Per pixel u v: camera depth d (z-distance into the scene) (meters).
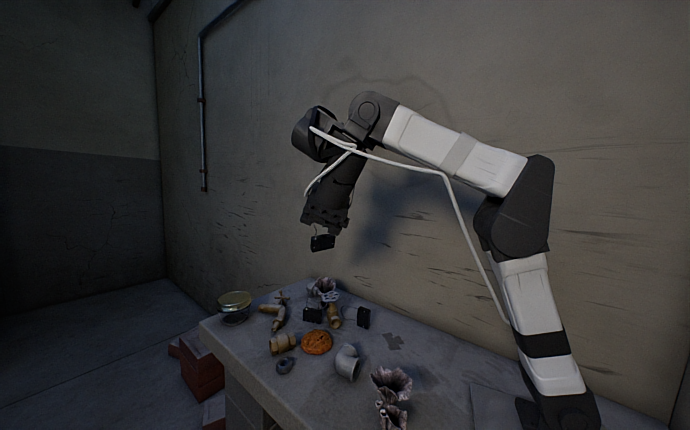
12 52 1.426
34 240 1.579
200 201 1.620
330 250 0.911
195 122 1.569
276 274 1.142
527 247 0.275
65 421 0.916
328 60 0.844
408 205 0.703
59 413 0.945
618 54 0.432
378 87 0.732
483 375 0.512
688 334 0.409
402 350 0.575
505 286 0.312
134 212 1.979
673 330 0.418
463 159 0.299
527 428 0.382
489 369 0.531
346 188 0.364
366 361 0.532
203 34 1.378
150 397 1.036
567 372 0.296
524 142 0.525
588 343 0.487
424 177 0.667
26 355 1.221
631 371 0.453
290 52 0.960
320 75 0.872
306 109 0.930
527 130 0.520
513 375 0.518
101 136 1.770
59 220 1.656
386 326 0.670
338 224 0.384
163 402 1.017
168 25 1.721
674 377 0.422
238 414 0.624
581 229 0.480
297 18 0.921
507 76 0.534
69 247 1.710
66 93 1.611
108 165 1.819
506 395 0.453
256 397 0.476
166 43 1.772
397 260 0.739
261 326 0.634
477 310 0.610
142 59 1.901
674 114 0.400
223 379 1.097
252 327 0.628
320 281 0.747
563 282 0.503
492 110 0.556
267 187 1.131
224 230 1.437
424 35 0.637
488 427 0.389
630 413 0.443
